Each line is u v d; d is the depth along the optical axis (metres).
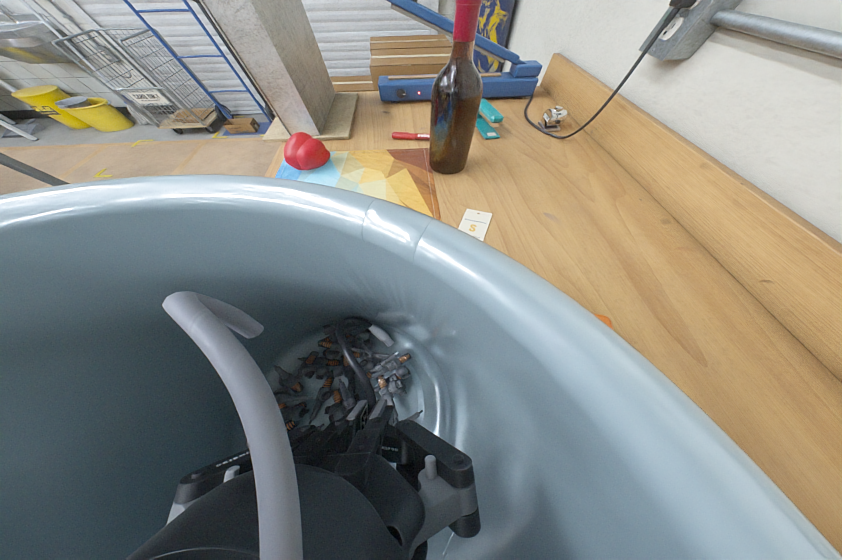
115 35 1.818
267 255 0.114
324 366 0.253
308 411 0.219
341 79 1.970
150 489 0.156
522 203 0.424
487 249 0.061
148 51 1.918
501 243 0.369
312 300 0.191
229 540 0.050
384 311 0.192
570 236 0.377
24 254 0.083
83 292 0.104
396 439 0.133
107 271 0.102
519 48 0.898
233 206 0.078
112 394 0.142
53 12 1.711
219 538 0.050
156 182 0.078
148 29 1.672
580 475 0.056
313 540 0.054
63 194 0.075
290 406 0.238
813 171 0.266
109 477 0.141
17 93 1.996
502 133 0.576
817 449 0.219
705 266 0.341
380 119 0.626
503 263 0.058
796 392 0.246
